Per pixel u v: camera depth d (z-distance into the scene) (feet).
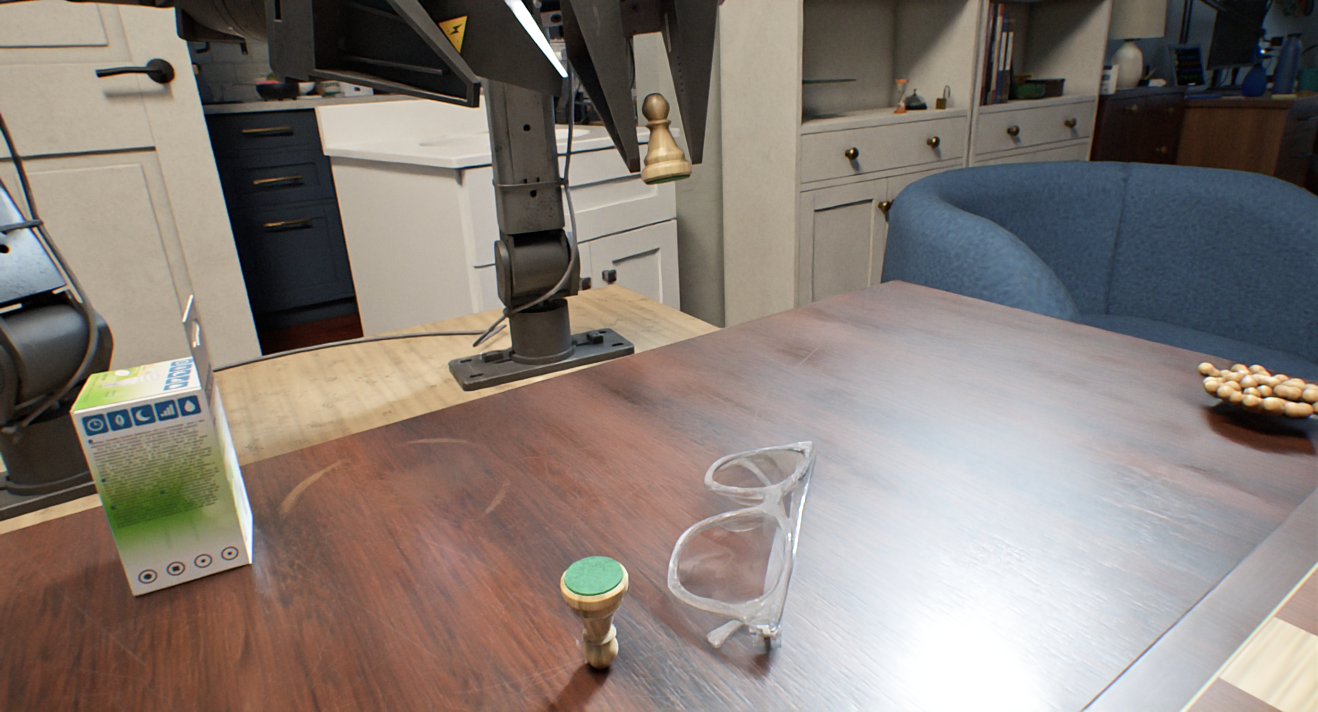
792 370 1.767
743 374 1.757
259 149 9.461
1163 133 10.154
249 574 1.115
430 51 1.087
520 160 2.265
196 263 5.928
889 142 7.128
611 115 1.169
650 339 2.818
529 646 0.951
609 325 2.993
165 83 5.525
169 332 5.967
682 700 0.860
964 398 1.584
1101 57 8.898
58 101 5.226
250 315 6.236
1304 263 4.757
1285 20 14.327
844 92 7.975
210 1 1.258
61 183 5.364
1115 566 1.050
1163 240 5.467
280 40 1.094
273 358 2.794
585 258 5.493
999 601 0.993
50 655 0.971
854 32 7.840
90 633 1.008
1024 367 1.727
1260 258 4.978
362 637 0.979
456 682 0.899
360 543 1.178
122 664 0.951
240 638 0.987
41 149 5.242
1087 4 8.893
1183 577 1.023
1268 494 1.201
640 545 1.143
